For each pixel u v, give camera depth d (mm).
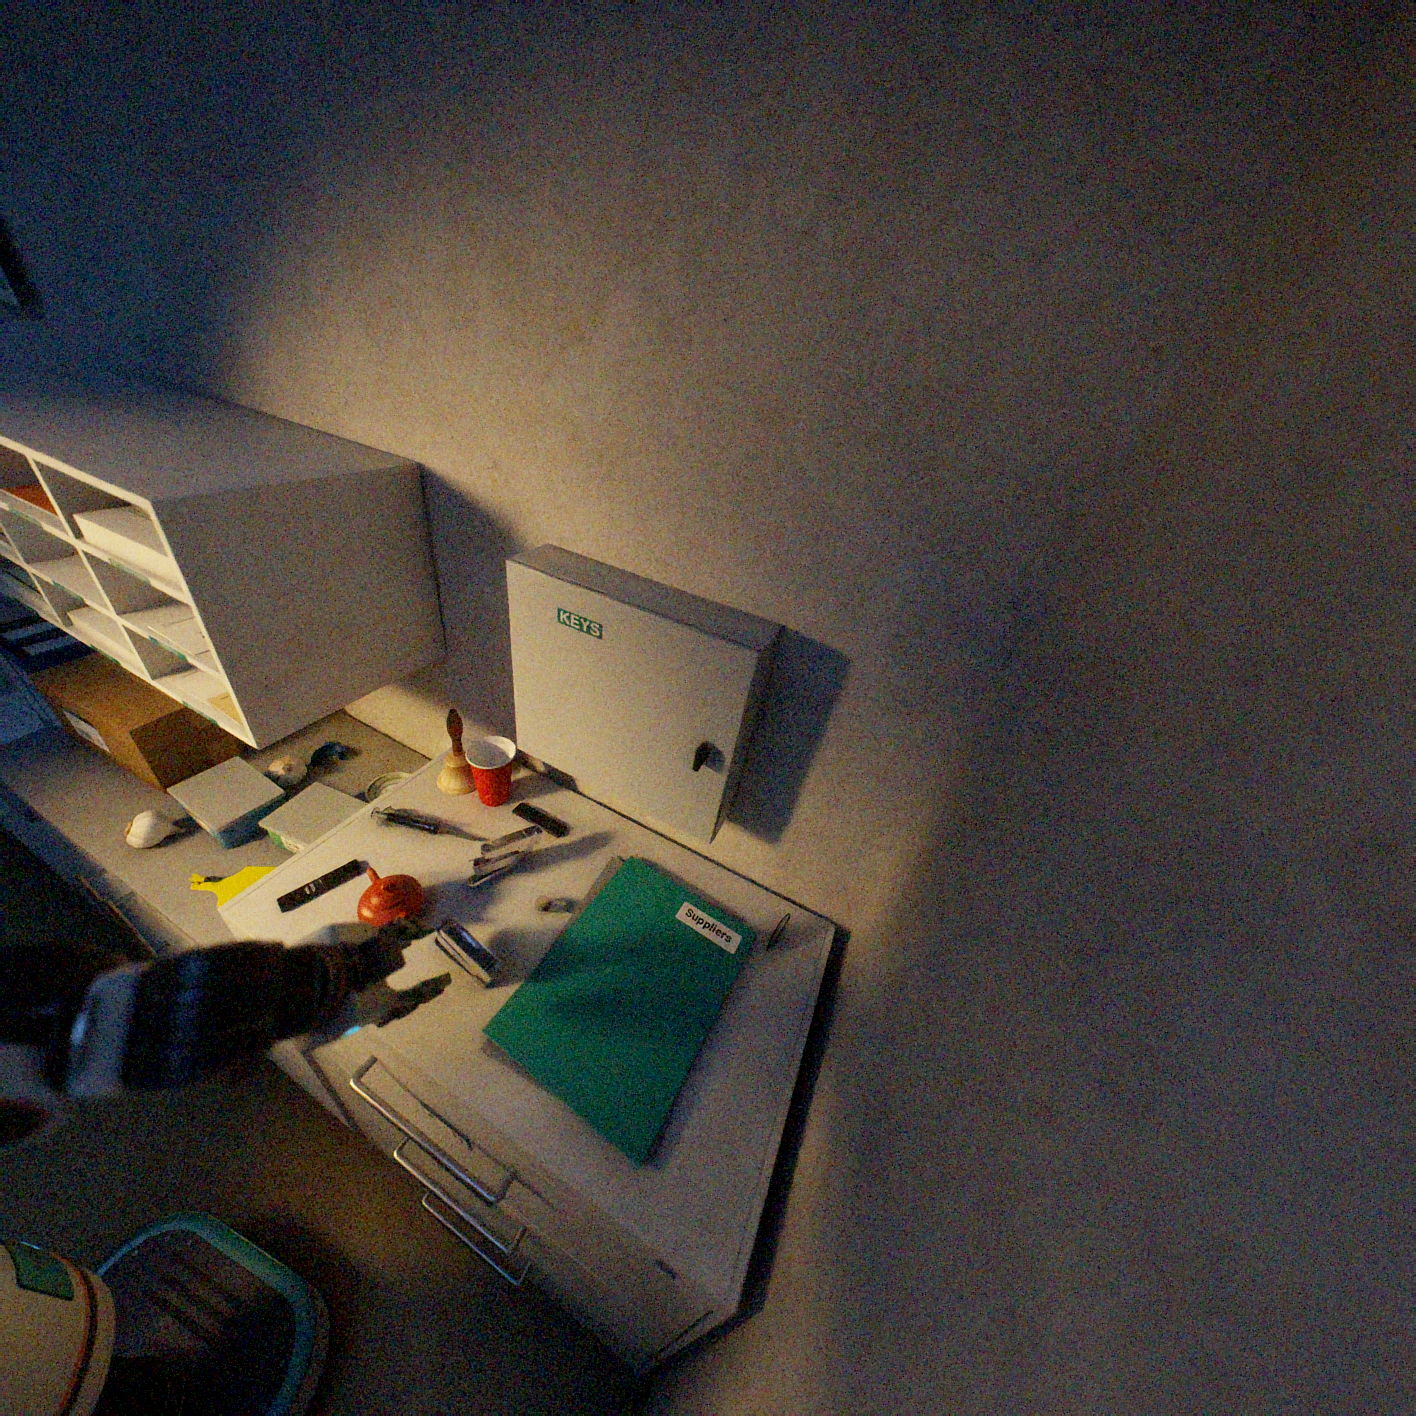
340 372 756
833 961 876
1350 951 127
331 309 711
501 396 656
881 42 379
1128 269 377
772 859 830
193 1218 1016
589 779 801
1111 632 327
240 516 588
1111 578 360
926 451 484
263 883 736
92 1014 303
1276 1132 128
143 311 889
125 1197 1154
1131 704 270
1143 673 271
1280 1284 115
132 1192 1162
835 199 430
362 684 813
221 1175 1203
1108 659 316
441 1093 606
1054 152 367
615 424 606
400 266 635
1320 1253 111
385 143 573
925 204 408
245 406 886
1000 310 417
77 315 979
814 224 444
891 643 582
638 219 500
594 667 684
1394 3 287
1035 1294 181
